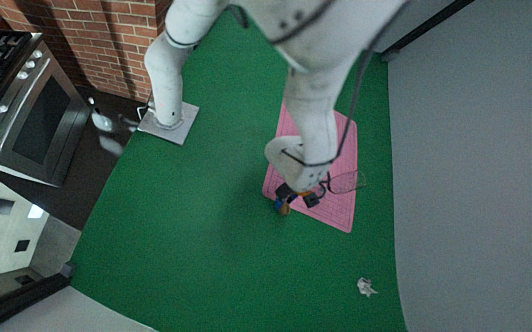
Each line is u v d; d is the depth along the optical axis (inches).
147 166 23.93
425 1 27.50
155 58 13.75
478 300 15.96
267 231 21.51
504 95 19.77
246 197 22.76
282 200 18.88
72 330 12.51
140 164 24.01
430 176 20.18
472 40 24.08
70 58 54.61
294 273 19.89
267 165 24.04
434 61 25.68
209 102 26.97
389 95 28.77
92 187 58.30
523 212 16.22
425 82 25.09
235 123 25.91
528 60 20.28
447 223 18.00
